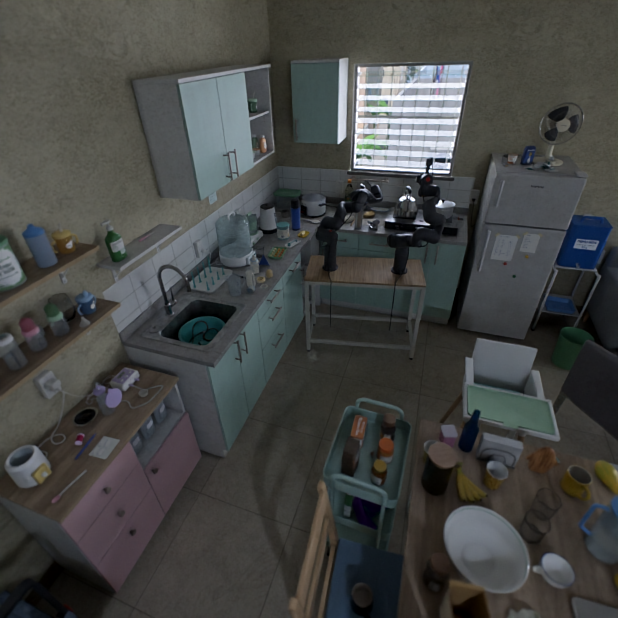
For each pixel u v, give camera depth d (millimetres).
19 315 1557
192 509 2220
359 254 3381
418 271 2909
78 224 1749
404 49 2907
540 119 2858
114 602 1863
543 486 1504
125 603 1859
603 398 2181
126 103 1896
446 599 1110
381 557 1573
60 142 1604
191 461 2321
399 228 3170
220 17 2509
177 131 1969
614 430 2160
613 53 2531
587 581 1241
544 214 2664
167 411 2190
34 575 1833
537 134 2915
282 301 2911
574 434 2527
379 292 3528
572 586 1232
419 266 2971
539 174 2574
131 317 2172
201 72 2181
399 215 3148
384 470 1571
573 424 2590
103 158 1820
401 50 2917
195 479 2372
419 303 2837
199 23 2320
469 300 3220
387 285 2796
